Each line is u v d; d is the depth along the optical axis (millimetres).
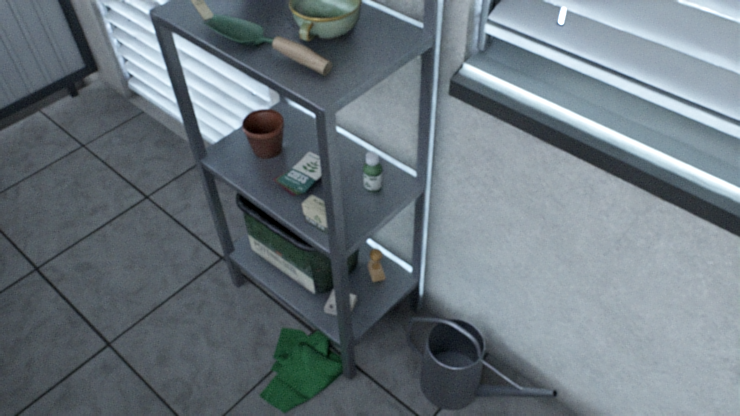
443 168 1371
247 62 1079
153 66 2232
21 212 2089
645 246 1107
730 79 911
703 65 934
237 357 1705
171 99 2235
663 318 1178
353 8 1134
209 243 1982
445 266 1595
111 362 1702
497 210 1328
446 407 1579
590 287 1267
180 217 2060
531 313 1458
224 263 1926
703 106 917
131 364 1696
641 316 1215
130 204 2105
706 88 910
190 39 1156
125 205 2102
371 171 1344
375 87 1370
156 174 2202
